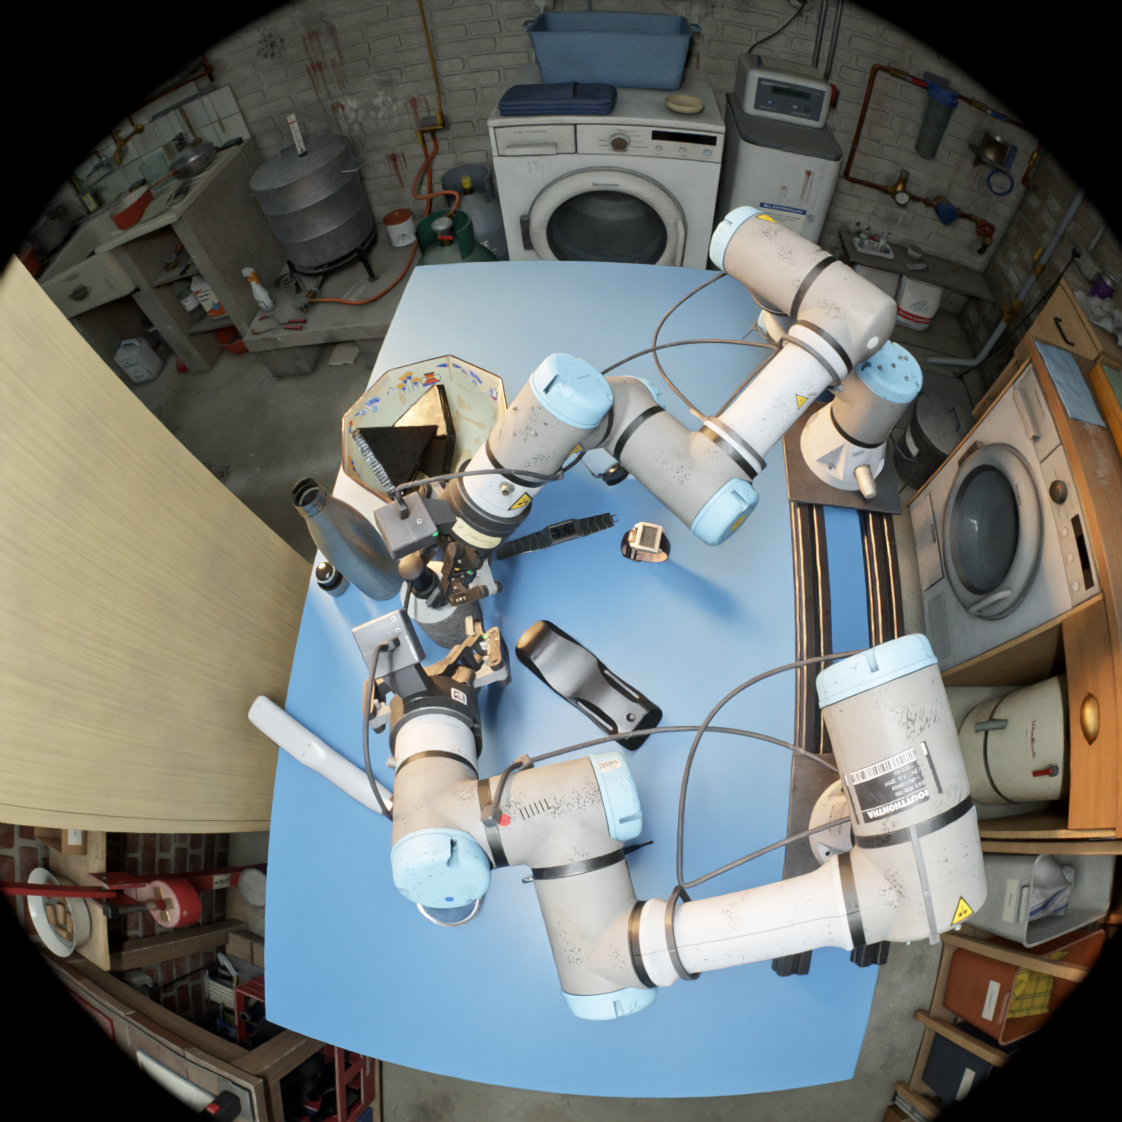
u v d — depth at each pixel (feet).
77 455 1.222
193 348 6.601
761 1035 1.776
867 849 0.856
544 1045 1.822
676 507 1.523
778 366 1.410
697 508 1.471
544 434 1.381
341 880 2.104
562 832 1.087
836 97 3.854
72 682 1.250
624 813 1.112
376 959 1.976
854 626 2.381
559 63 3.533
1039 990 2.817
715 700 2.311
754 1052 1.746
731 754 2.230
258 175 4.426
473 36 3.981
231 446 6.534
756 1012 1.822
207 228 4.820
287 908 2.052
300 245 5.250
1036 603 3.320
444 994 1.919
